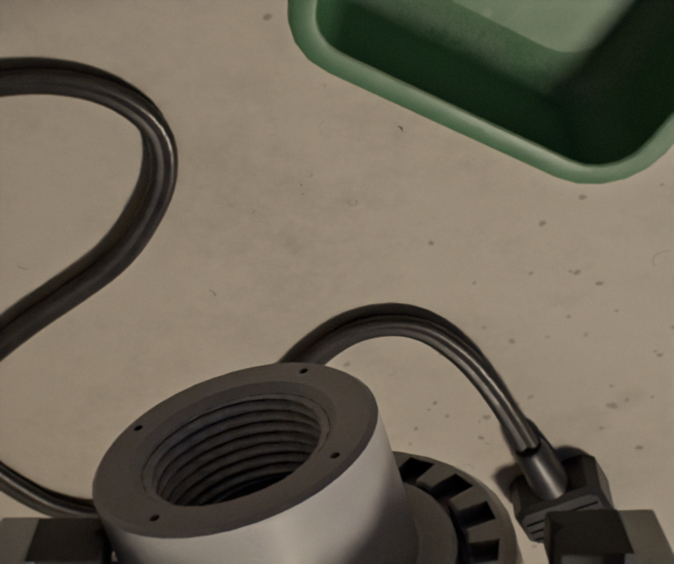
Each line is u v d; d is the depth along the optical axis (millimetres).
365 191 382
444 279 400
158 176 371
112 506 241
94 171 374
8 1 345
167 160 369
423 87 339
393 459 249
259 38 354
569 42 357
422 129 372
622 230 393
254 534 230
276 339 410
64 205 380
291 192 381
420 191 383
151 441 254
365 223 388
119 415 423
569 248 396
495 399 417
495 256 396
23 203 379
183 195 380
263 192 381
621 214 390
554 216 390
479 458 441
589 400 429
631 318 412
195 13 350
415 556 250
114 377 415
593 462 441
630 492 452
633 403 431
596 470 439
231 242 389
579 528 244
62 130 367
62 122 365
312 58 331
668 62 350
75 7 347
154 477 252
